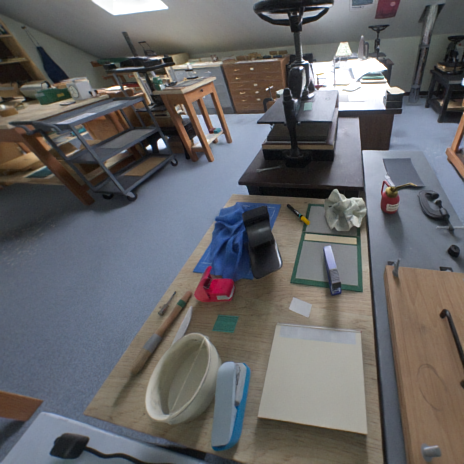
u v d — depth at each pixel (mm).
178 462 341
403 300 444
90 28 3743
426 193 784
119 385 423
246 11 3228
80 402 972
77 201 2245
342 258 608
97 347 1144
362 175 896
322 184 867
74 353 1130
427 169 927
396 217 720
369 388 392
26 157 2567
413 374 351
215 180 2359
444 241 630
